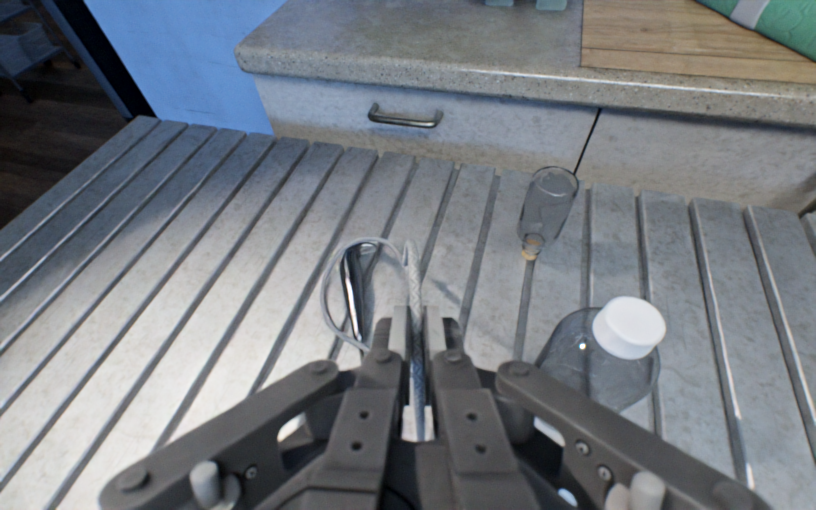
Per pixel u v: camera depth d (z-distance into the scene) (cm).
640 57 43.5
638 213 43.1
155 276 41.0
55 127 216.1
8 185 186.6
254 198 47.4
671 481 7.2
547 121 49.9
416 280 15.5
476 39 49.5
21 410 33.0
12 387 34.4
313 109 59.8
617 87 42.2
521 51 46.8
